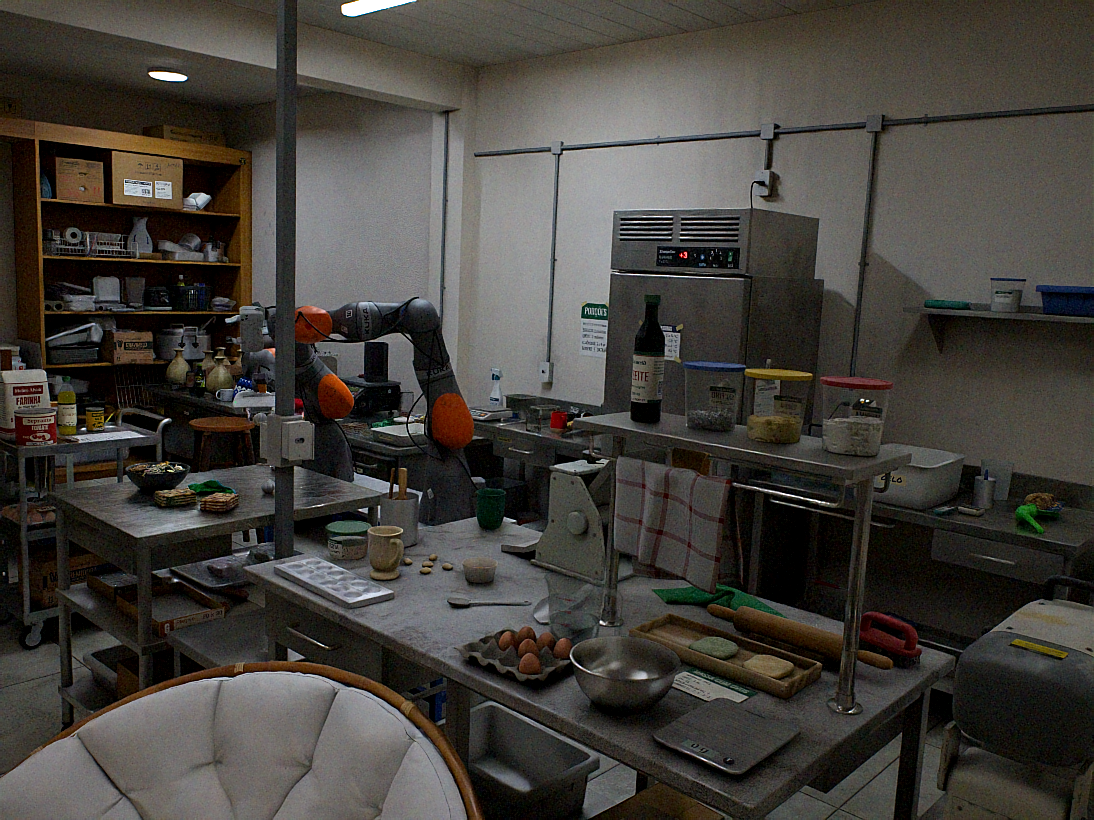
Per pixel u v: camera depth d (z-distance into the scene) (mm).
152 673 2820
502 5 4371
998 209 3770
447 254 5888
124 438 4096
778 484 3819
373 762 1761
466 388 5992
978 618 3940
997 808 1425
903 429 4099
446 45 5201
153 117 7399
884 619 1965
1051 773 1554
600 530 2336
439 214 5912
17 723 3330
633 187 4993
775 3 4147
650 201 4925
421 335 3306
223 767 1887
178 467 3273
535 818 2438
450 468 3461
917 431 4057
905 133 3999
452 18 4636
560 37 4912
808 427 3916
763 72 4429
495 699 1753
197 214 7422
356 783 1767
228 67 4784
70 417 4217
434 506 3457
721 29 4564
